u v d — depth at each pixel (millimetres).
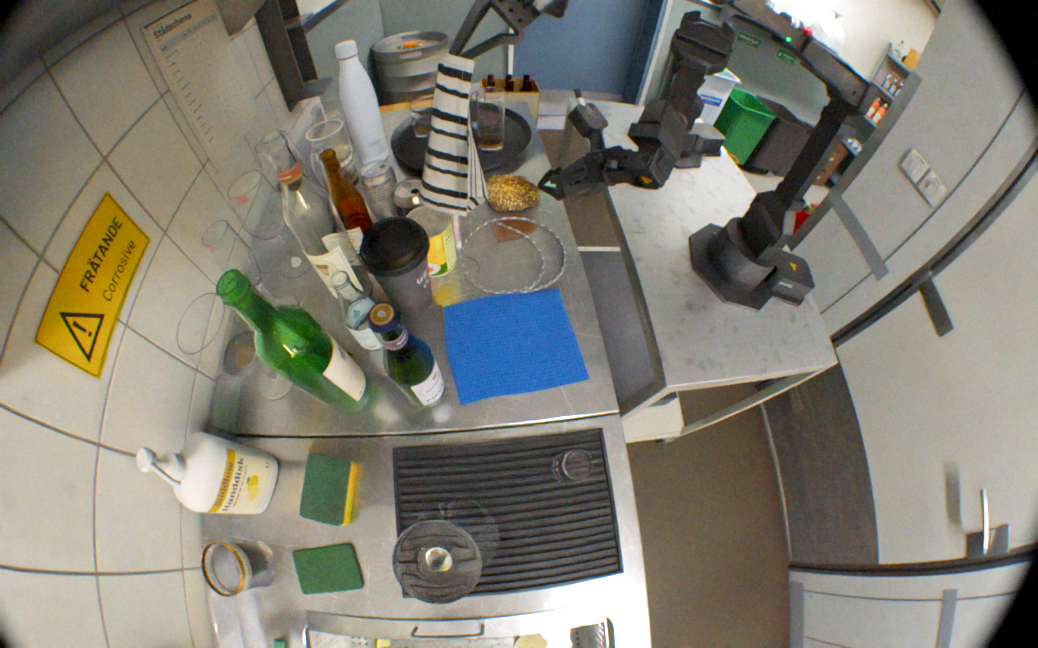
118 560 169
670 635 934
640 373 1125
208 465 292
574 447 457
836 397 906
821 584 771
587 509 421
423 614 355
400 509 418
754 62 1620
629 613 352
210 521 342
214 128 400
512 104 882
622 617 349
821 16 1052
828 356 499
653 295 550
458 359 519
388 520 414
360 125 636
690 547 1110
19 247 99
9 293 92
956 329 381
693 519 1164
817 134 300
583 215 1893
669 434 1141
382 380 506
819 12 1030
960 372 363
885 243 635
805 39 175
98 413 205
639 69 1907
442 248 534
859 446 764
